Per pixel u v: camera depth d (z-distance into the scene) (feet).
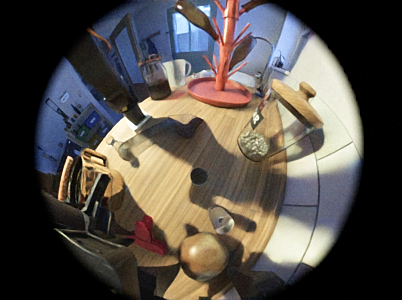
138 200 0.445
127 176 0.520
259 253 0.165
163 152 0.621
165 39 2.237
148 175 0.534
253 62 2.076
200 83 1.213
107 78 0.206
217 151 0.625
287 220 0.185
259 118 0.361
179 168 0.563
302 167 0.250
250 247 0.226
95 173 0.264
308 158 0.222
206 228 0.381
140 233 0.283
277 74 0.814
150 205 0.438
